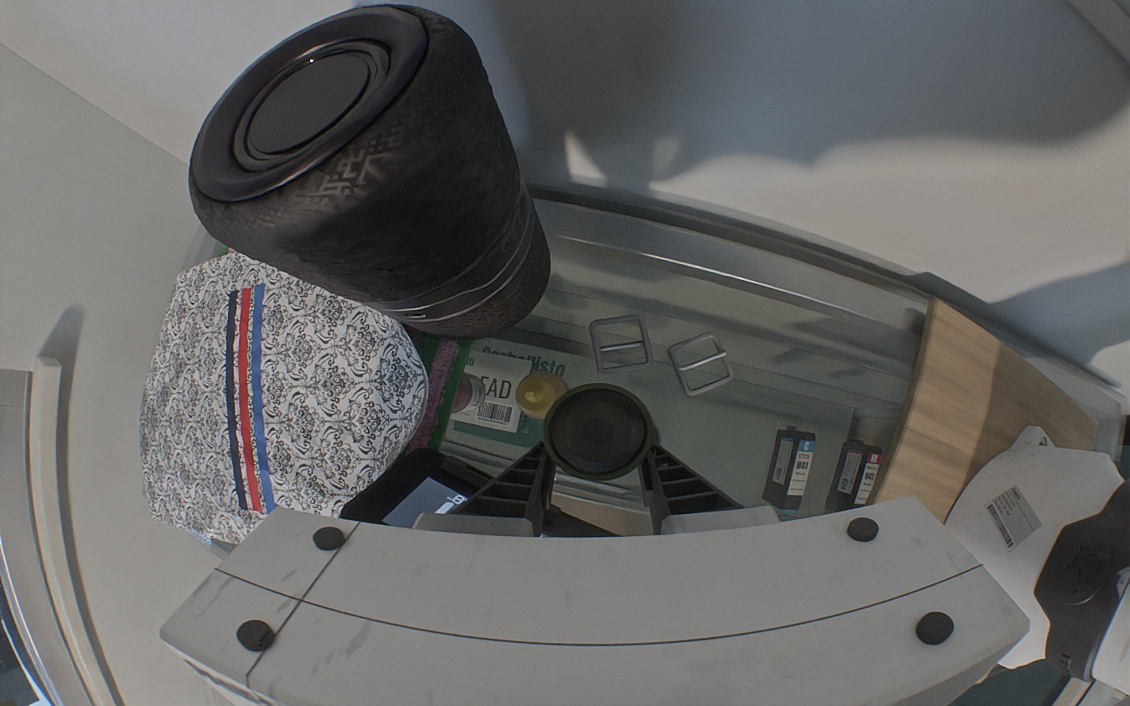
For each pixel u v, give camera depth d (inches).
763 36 3.92
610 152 8.21
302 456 8.51
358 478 8.28
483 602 2.07
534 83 6.33
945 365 7.43
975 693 9.62
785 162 6.67
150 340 12.95
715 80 5.17
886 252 8.31
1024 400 6.96
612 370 8.25
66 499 7.88
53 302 7.40
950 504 6.87
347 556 2.37
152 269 12.25
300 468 8.47
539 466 4.80
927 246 7.20
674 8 3.91
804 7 3.14
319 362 8.80
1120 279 3.51
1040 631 2.68
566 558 2.48
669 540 2.59
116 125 7.67
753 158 6.92
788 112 5.29
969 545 5.72
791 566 2.13
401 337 7.97
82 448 9.18
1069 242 4.03
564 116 7.24
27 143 4.16
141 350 12.49
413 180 2.91
